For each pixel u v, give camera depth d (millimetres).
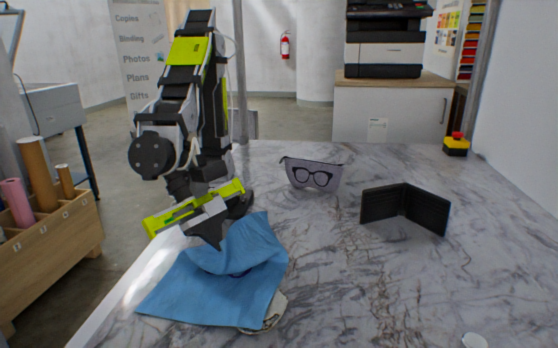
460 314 533
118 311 548
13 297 1380
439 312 538
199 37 635
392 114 1807
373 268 642
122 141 3975
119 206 2464
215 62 715
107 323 525
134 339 497
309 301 565
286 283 607
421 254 680
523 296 567
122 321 529
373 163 1154
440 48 2194
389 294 577
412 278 614
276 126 4513
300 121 4750
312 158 1207
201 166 489
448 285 595
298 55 5563
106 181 2890
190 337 500
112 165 3244
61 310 1531
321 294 580
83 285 1685
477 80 1207
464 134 1284
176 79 579
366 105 1809
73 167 3208
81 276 1748
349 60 1805
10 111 1623
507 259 660
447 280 607
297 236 747
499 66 1084
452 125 1871
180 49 622
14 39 1828
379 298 569
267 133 4205
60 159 3421
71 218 1673
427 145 1329
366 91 1780
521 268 634
